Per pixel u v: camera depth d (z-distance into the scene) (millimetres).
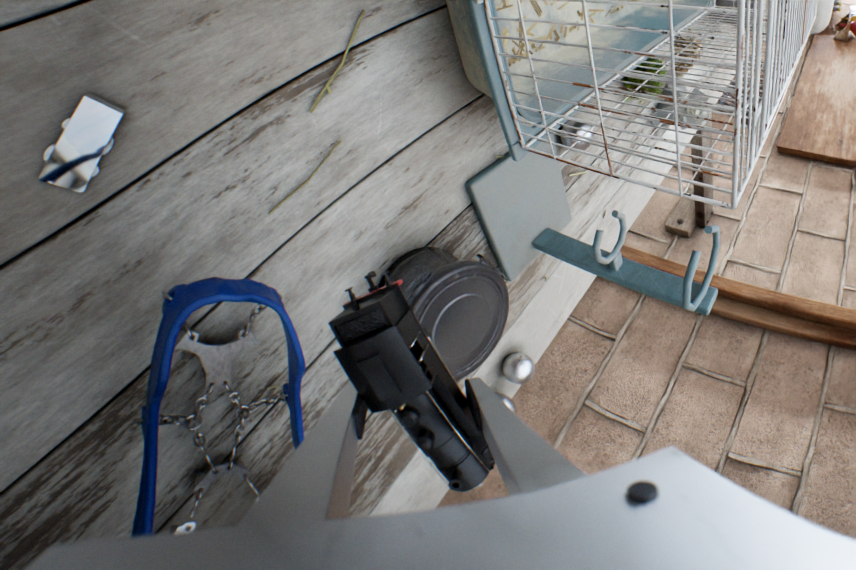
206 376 85
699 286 377
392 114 248
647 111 693
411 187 272
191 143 104
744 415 805
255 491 84
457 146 317
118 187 61
